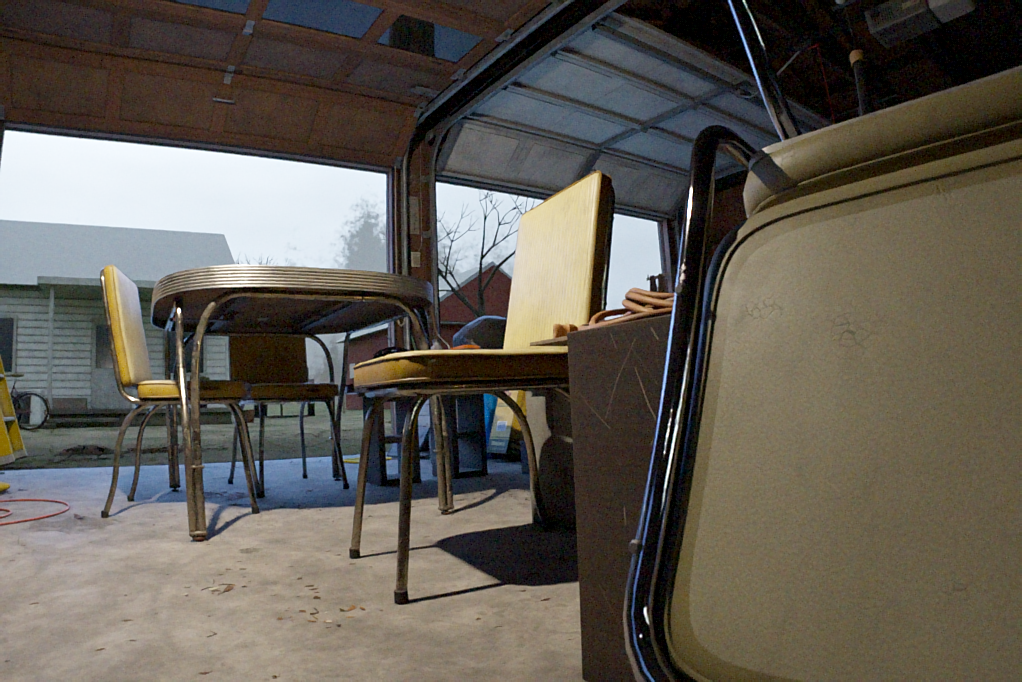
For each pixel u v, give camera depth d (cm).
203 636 84.5
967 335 28.4
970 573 23.8
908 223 33.8
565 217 145.1
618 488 68.0
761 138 510.6
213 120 369.7
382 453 265.9
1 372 351.7
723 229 661.2
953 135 38.2
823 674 26.8
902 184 35.0
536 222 158.9
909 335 31.1
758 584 31.9
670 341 43.3
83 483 258.2
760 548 32.8
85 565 119.6
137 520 175.8
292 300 215.3
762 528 33.3
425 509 204.0
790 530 31.9
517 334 155.7
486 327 385.0
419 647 84.2
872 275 34.4
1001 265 28.2
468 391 118.0
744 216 638.1
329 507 210.6
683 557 36.5
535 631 89.5
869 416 31.1
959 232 30.9
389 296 196.3
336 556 140.0
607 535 69.1
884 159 42.2
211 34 309.7
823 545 30.0
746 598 32.0
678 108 450.2
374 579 120.7
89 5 262.4
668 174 591.5
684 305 43.7
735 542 34.2
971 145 37.9
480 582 117.5
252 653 79.4
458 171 490.7
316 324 259.0
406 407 280.6
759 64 56.2
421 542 154.6
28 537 142.9
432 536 161.6
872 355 32.4
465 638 87.6
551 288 144.2
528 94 420.3
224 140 383.6
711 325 42.7
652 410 64.3
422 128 482.7
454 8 313.4
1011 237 28.3
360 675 73.9
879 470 29.4
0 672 67.3
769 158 51.5
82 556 127.1
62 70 301.9
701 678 31.6
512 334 158.3
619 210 602.6
